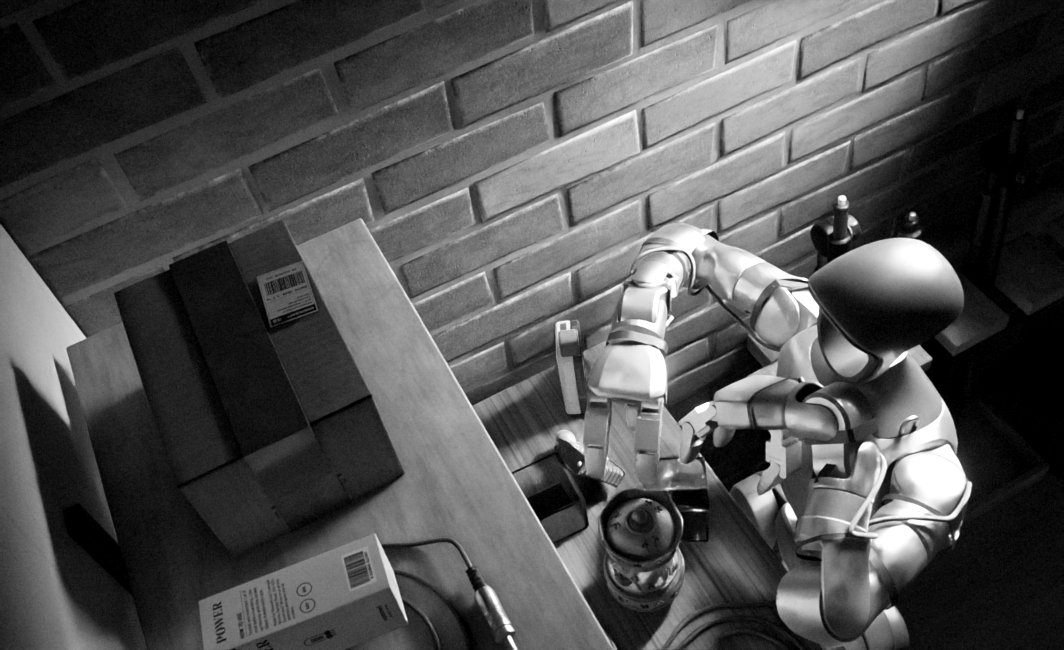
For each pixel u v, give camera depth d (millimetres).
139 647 757
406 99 1062
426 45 1027
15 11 825
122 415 856
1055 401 2159
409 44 1017
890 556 974
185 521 785
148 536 781
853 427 967
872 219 1634
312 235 1130
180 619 735
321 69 994
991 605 2064
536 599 708
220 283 781
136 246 1036
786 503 1438
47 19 841
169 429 704
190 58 925
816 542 955
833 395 973
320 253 941
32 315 908
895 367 1060
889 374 1065
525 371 1494
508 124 1148
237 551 753
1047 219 1764
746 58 1251
